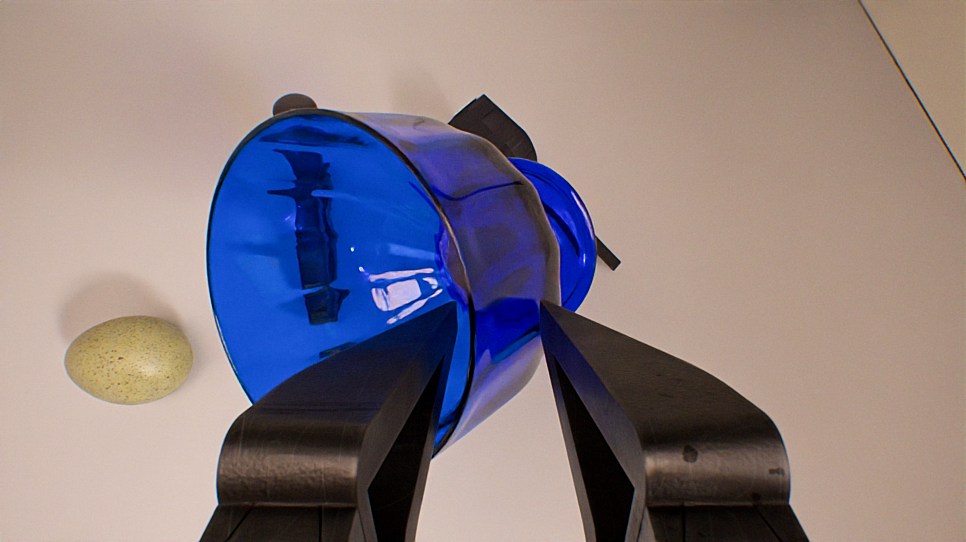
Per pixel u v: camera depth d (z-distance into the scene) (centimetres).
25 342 37.7
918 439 39.6
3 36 49.7
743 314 43.0
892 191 49.8
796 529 6.6
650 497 6.9
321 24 53.5
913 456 39.1
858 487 37.8
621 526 9.8
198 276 40.9
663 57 55.2
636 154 49.3
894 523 36.9
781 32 58.3
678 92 53.2
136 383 32.5
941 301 45.0
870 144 52.1
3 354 37.3
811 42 57.9
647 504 6.9
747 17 58.9
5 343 37.6
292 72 50.5
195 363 38.0
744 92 53.9
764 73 55.3
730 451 6.9
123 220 42.4
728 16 58.7
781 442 7.0
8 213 41.9
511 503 35.6
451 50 53.3
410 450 11.1
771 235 46.6
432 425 11.9
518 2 57.1
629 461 7.5
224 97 48.5
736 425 7.1
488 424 37.7
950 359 42.7
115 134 45.9
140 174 44.4
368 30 53.6
